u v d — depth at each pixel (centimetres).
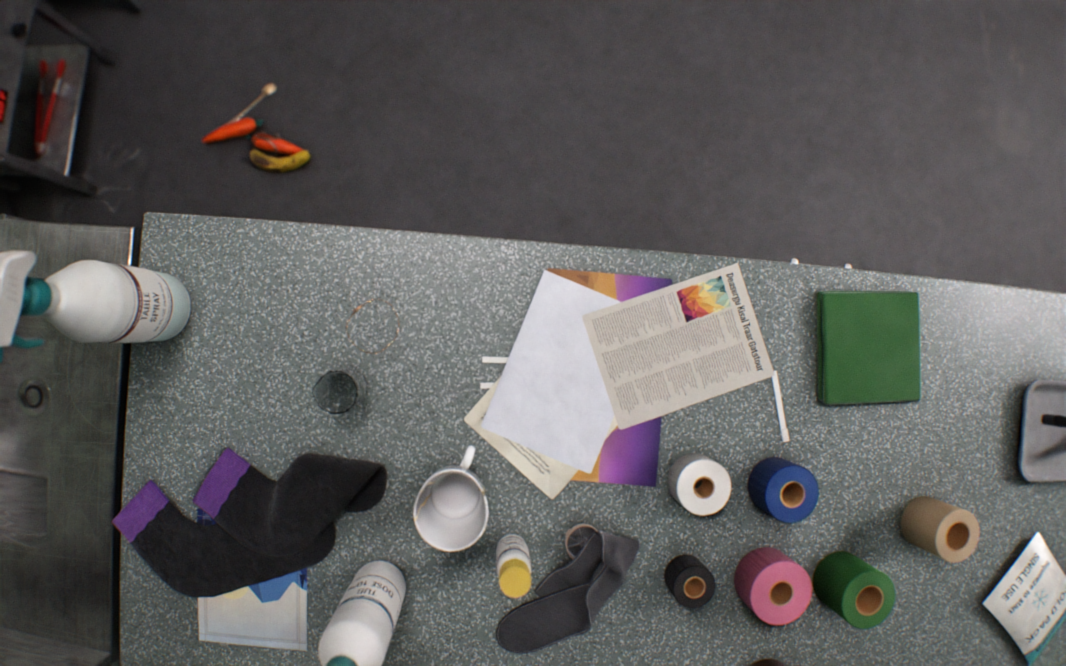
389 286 72.4
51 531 71.1
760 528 71.6
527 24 165.3
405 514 71.5
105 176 163.2
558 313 72.0
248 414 71.8
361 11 165.2
